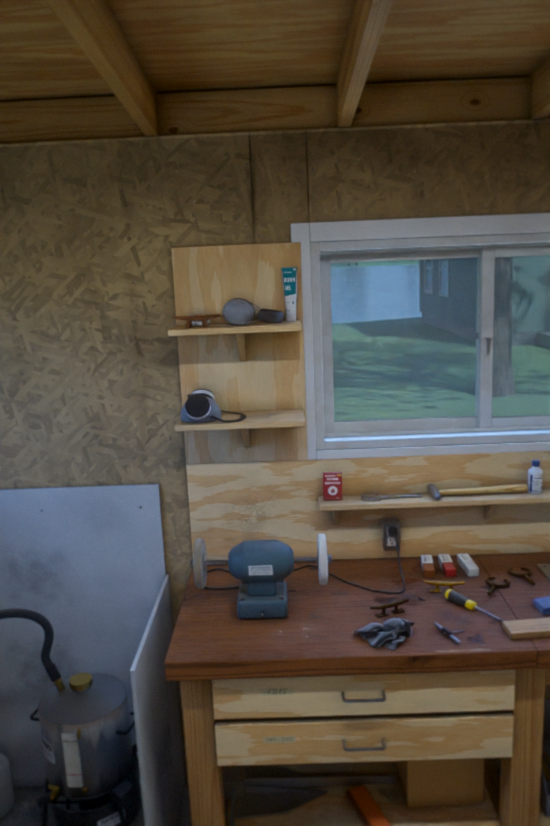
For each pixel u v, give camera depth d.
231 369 2.389
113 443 2.461
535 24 1.836
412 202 2.285
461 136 2.242
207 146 2.259
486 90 2.232
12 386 2.425
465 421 2.537
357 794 2.245
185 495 2.496
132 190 2.289
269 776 2.378
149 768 2.090
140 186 2.286
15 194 2.296
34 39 1.805
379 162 2.262
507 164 2.258
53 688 2.338
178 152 2.263
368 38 1.537
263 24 1.776
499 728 1.968
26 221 2.313
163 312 2.367
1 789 2.557
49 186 2.289
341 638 1.996
